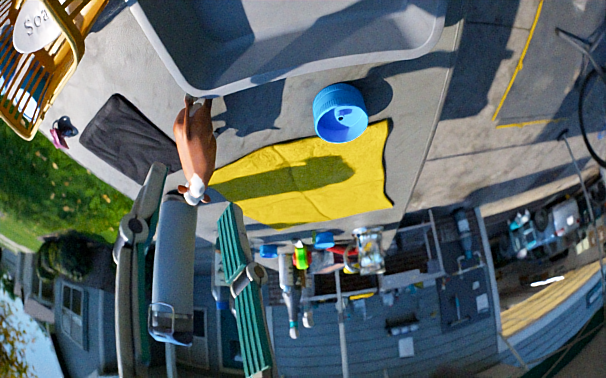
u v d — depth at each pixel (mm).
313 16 164
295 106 255
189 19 143
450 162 1946
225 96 229
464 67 1038
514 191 2930
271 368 106
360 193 458
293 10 157
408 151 351
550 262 6303
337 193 448
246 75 164
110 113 202
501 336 2289
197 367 4361
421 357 2658
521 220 4186
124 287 74
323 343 3074
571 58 742
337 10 160
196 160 200
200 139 181
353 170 379
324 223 606
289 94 239
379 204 517
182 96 217
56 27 67
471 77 1094
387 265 3313
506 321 3532
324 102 228
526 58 885
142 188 120
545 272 6180
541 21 638
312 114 269
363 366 2810
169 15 122
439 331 2740
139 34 143
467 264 2971
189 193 244
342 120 251
